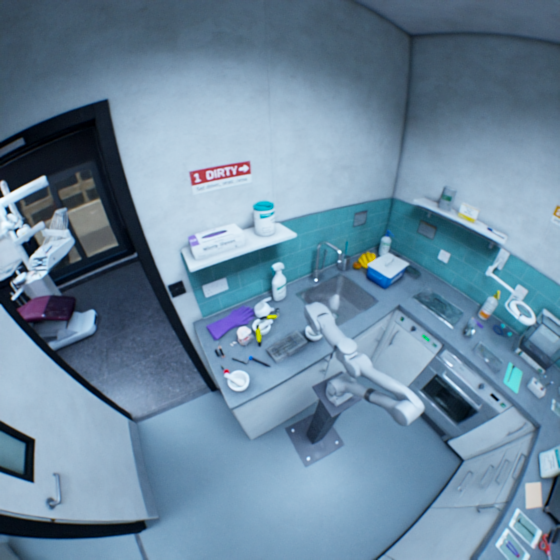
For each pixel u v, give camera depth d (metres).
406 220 1.651
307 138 1.012
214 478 1.258
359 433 1.494
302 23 0.604
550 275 0.751
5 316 0.577
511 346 0.964
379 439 1.430
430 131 1.139
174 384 1.883
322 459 1.363
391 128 1.242
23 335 0.673
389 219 1.803
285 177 1.089
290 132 0.949
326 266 1.692
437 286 1.474
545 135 0.509
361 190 1.440
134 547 0.742
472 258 1.242
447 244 1.394
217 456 1.395
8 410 0.420
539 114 0.479
